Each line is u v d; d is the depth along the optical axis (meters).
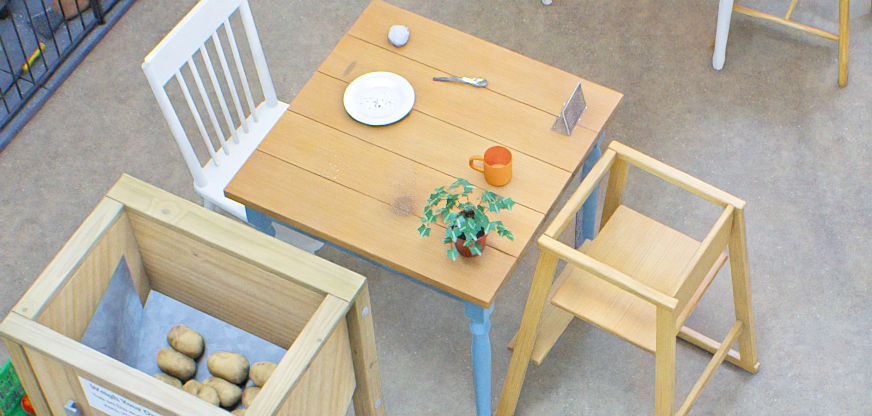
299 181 3.877
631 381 4.523
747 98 5.081
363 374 3.270
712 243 3.873
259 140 4.310
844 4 4.880
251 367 3.310
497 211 3.702
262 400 2.914
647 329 3.970
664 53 5.161
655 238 4.113
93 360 2.938
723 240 3.962
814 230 4.827
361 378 3.287
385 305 4.612
